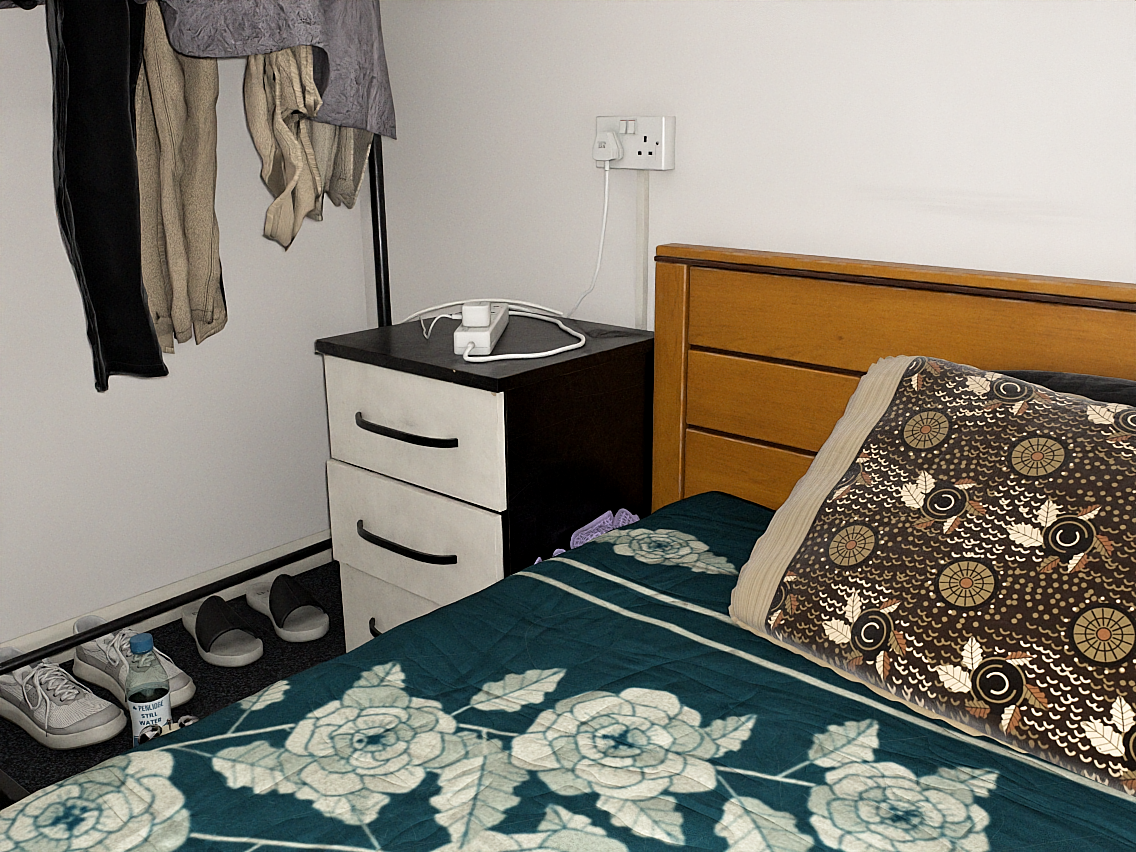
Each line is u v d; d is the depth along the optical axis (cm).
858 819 92.1
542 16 188.3
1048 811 92.9
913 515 116.3
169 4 147.6
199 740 103.8
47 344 188.1
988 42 140.2
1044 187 139.6
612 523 175.9
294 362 228.0
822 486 126.7
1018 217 142.6
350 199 200.6
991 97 141.5
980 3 139.8
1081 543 104.7
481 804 94.3
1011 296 138.4
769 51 161.1
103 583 204.4
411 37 211.2
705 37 167.8
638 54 176.7
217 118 204.4
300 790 96.5
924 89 147.0
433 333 183.7
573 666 117.9
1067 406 116.9
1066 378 134.3
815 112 158.4
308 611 214.9
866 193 155.9
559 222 196.3
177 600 187.1
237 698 187.0
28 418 188.0
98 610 204.2
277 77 164.6
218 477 219.2
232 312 214.6
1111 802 93.8
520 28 192.2
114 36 150.3
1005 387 121.5
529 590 136.0
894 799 94.8
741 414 171.7
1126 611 99.2
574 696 111.4
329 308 232.3
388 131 192.4
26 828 91.6
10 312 182.4
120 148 155.2
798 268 158.1
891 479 121.1
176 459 211.2
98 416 197.5
